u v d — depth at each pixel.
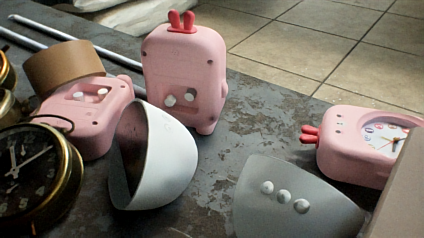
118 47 0.679
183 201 0.382
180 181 0.340
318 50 1.150
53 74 0.453
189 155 0.347
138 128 0.338
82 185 0.400
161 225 0.357
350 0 1.529
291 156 0.437
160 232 0.351
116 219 0.363
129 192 0.328
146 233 0.350
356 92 0.952
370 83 0.988
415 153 0.288
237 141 0.460
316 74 1.028
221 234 0.349
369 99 0.925
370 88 0.968
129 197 0.326
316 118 0.499
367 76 1.019
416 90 0.959
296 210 0.263
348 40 1.210
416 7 1.460
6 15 0.810
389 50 1.150
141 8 1.160
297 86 0.977
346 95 0.940
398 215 0.239
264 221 0.272
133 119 0.355
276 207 0.269
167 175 0.324
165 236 0.347
